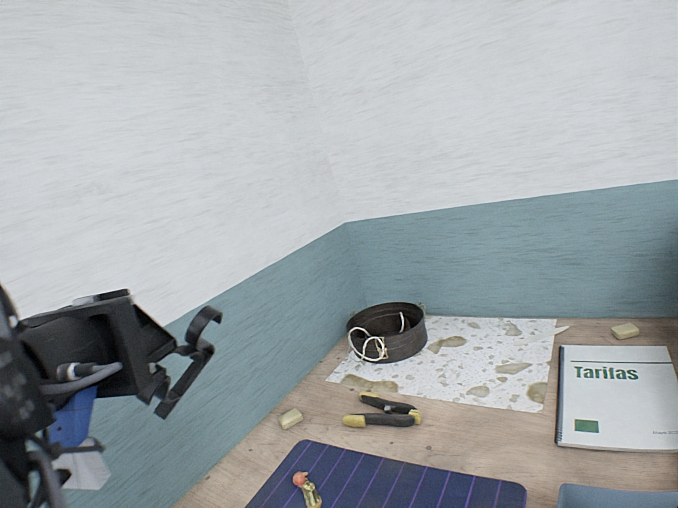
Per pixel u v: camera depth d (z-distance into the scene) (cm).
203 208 78.2
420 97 94.4
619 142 73.6
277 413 87.3
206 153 79.8
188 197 75.6
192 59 78.1
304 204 104.8
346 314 117.4
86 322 26.7
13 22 50.6
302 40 106.9
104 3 62.8
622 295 83.0
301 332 100.0
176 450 68.9
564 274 89.3
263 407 87.4
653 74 65.6
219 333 79.2
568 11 70.3
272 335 91.4
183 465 69.7
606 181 77.6
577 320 88.6
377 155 106.6
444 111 92.4
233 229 84.2
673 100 65.0
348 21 97.5
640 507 38.5
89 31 60.7
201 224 77.6
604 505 41.4
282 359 93.6
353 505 57.8
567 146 79.8
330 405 85.1
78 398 25.4
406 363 92.7
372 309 112.3
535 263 92.5
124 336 26.3
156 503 64.3
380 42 95.0
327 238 112.3
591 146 77.0
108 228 62.5
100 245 61.2
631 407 57.8
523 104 82.0
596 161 77.5
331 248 113.6
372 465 64.9
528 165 85.9
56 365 22.3
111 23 63.9
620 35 66.6
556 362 76.8
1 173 49.9
